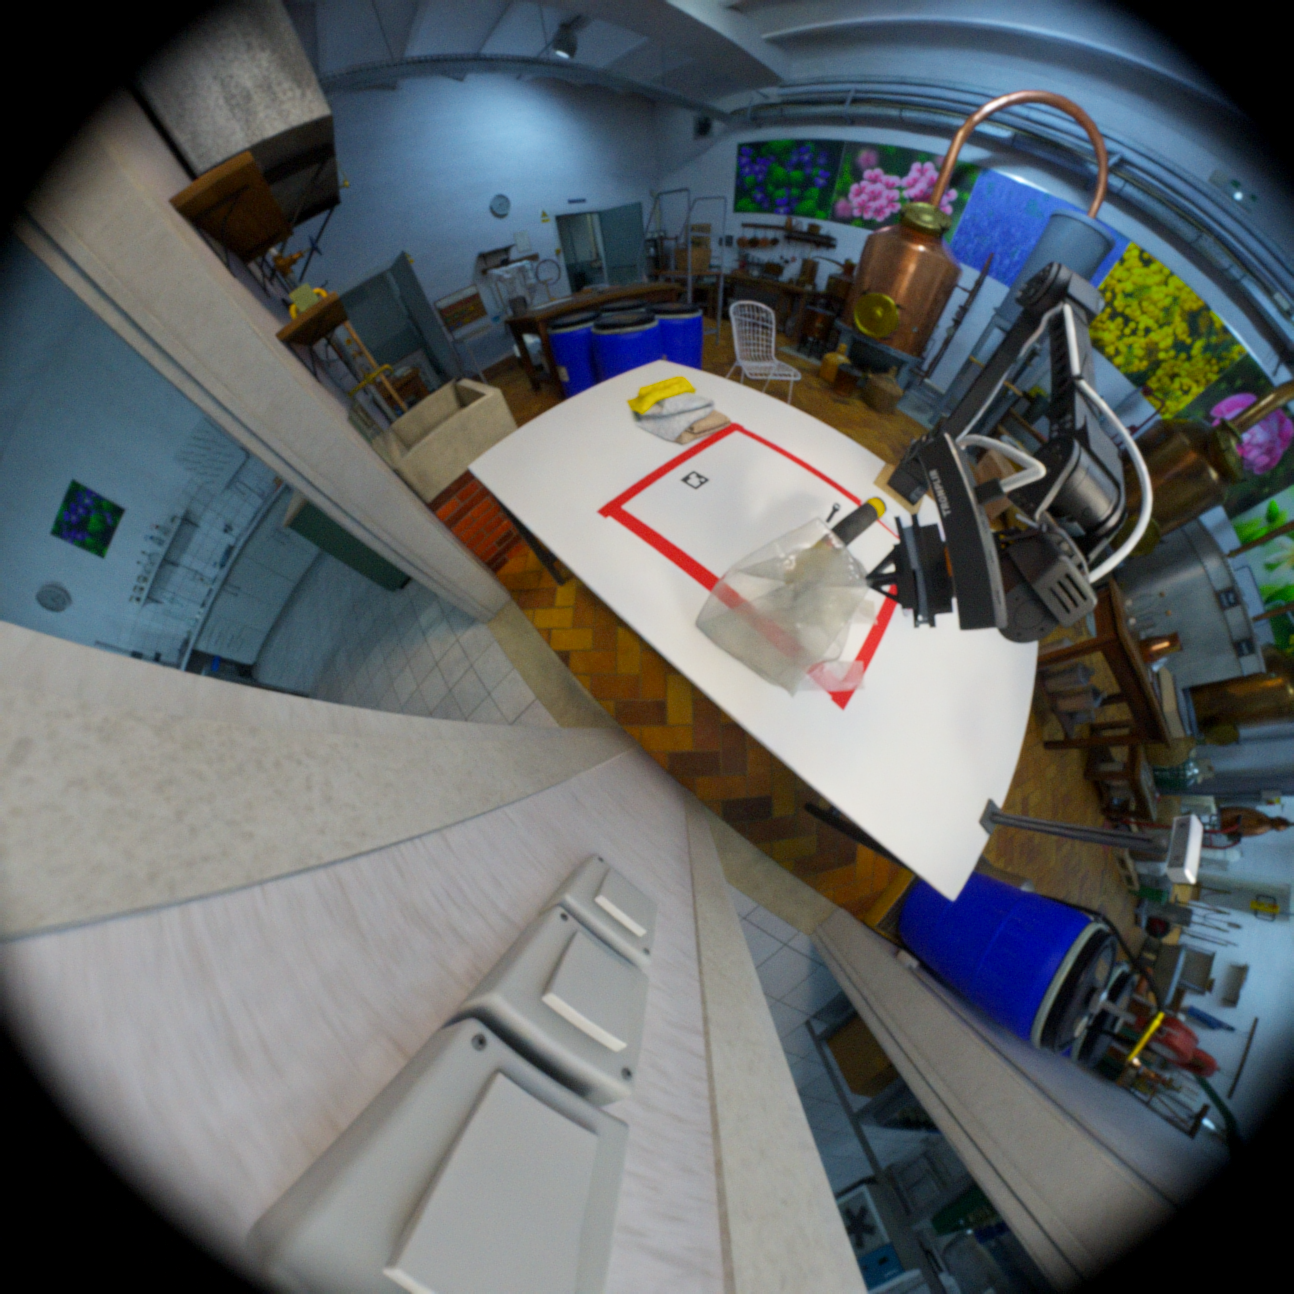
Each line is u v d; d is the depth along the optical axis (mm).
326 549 829
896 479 516
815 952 717
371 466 458
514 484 582
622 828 354
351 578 1540
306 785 57
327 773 73
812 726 388
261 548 957
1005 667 387
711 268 2426
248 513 853
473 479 948
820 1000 584
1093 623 1133
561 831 240
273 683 1225
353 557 1002
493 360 2890
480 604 1208
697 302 3215
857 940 571
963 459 101
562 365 1565
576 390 1785
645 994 80
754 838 969
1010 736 334
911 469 468
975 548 98
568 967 72
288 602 1433
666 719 1158
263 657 1294
